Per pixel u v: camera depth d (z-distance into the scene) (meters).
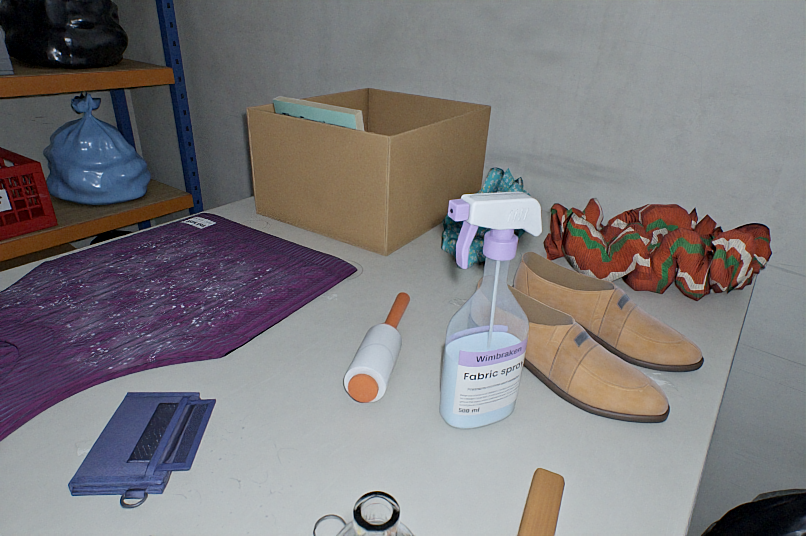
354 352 0.693
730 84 0.946
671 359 0.675
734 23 0.914
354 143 0.903
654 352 0.682
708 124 0.985
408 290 0.849
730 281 0.821
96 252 0.889
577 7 1.048
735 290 0.899
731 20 0.915
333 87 1.489
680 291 0.887
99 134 1.741
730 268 0.800
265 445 0.545
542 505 0.455
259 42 1.601
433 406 0.608
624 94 1.051
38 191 1.574
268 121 0.997
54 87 1.501
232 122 1.811
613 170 1.112
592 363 0.621
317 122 0.932
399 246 0.989
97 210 1.769
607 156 1.110
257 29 1.588
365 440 0.557
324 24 1.432
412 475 0.519
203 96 1.856
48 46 1.542
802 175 0.931
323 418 0.583
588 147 1.127
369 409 0.599
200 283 0.811
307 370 0.656
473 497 0.499
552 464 0.539
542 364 0.647
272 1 1.514
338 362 0.673
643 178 1.083
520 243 1.037
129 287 0.791
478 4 1.162
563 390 0.629
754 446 1.141
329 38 1.438
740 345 1.086
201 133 1.939
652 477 0.532
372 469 0.523
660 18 0.973
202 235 0.970
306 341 0.711
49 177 1.807
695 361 0.677
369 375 0.579
